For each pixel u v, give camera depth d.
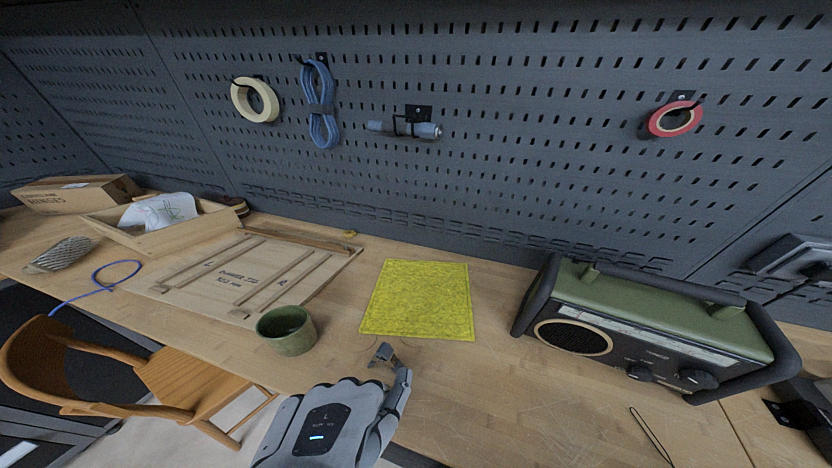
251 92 0.624
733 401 0.425
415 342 0.501
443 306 0.581
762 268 0.480
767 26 0.319
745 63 0.345
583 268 0.463
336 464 0.143
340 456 0.148
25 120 0.894
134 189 1.008
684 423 0.394
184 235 0.730
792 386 0.422
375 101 0.541
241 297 0.555
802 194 0.418
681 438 0.376
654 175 0.468
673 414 0.404
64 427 0.860
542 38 0.393
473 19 0.404
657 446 0.367
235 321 0.510
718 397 0.374
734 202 0.456
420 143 0.572
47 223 0.839
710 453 0.362
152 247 0.677
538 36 0.393
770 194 0.432
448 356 0.477
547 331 0.459
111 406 0.513
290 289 0.592
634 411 0.406
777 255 0.465
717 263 0.540
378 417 0.187
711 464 0.351
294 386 0.420
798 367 0.304
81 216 0.725
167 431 1.026
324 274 0.645
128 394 1.005
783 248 0.459
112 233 0.686
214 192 0.975
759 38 0.328
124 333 0.927
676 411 0.409
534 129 0.480
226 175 0.879
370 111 0.560
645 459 0.353
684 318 0.367
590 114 0.437
